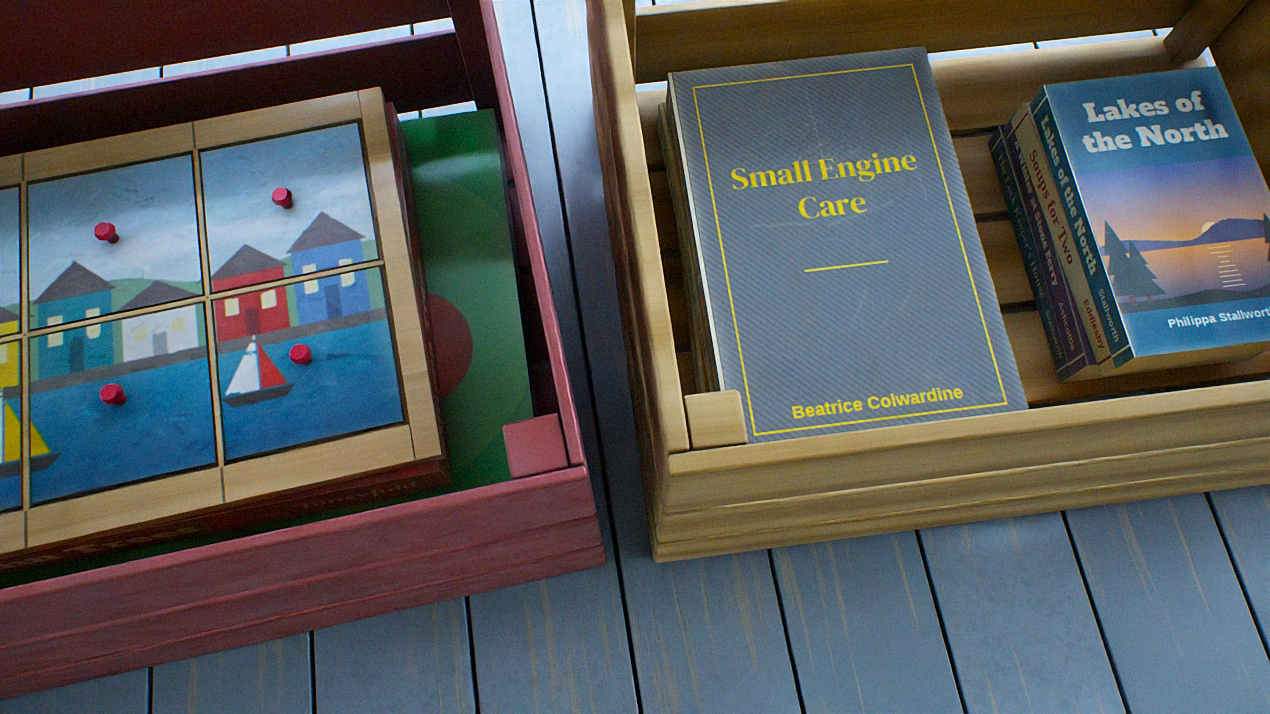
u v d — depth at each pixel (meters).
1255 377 0.569
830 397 0.460
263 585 0.341
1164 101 0.534
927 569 0.531
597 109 0.546
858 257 0.487
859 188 0.502
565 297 0.585
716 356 0.467
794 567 0.527
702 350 0.529
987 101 0.629
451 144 0.559
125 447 0.436
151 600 0.321
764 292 0.480
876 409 0.458
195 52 0.519
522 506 0.310
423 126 0.563
